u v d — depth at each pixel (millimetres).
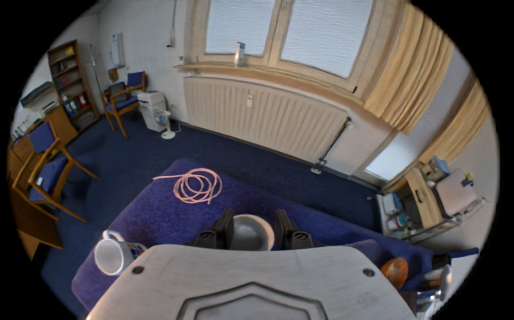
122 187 917
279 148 1267
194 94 1098
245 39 744
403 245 269
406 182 838
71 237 423
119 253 178
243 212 335
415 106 442
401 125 587
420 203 532
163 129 1522
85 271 104
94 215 662
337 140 1095
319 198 1142
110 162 1064
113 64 971
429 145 673
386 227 804
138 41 744
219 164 1265
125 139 1342
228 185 385
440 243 369
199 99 1128
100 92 1422
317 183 1261
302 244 70
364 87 727
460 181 255
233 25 647
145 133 1461
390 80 459
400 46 257
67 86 647
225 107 1124
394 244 278
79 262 327
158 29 633
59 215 465
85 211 644
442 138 446
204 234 81
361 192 1250
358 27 371
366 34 384
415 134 721
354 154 1116
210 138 1515
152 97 1118
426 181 576
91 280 98
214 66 841
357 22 339
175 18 538
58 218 424
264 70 808
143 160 1163
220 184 383
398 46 265
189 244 74
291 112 954
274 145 1265
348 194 1211
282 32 615
